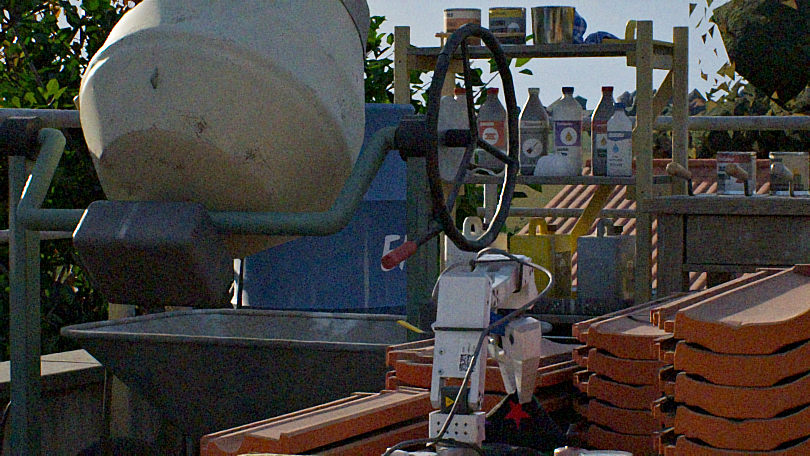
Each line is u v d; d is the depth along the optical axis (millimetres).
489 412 2521
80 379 4810
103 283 3892
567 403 2730
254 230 3833
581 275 6094
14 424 4219
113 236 3802
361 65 4109
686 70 6212
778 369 2017
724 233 5643
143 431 5088
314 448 2364
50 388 4701
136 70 3874
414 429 2529
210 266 3818
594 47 5967
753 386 2028
